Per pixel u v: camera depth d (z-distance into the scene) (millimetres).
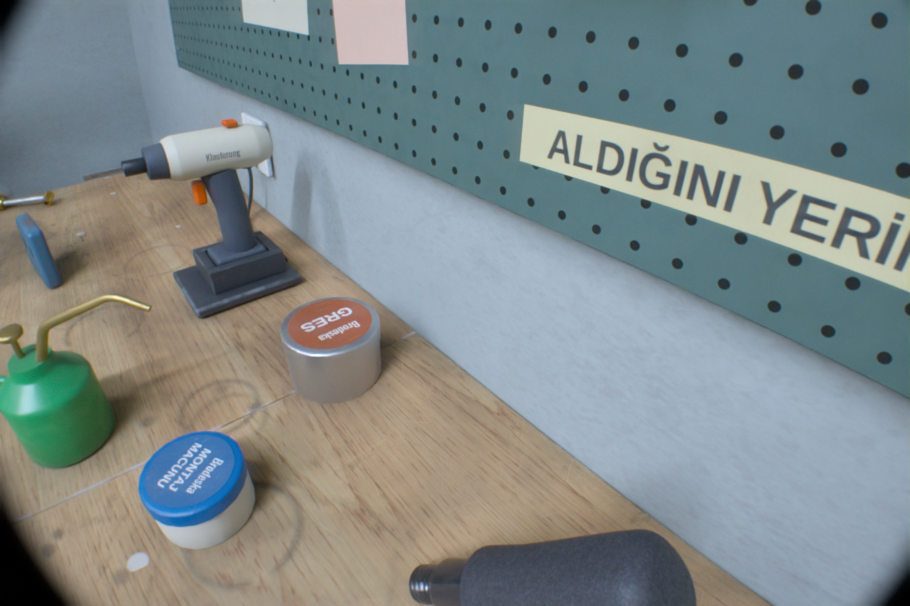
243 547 295
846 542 230
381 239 512
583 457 377
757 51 180
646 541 179
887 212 162
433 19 312
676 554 183
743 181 201
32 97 1201
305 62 466
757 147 192
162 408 392
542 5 247
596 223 268
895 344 172
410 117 366
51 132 1281
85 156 1382
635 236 252
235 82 641
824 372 219
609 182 252
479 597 216
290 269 580
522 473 365
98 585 253
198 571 276
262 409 403
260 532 306
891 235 163
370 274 559
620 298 301
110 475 327
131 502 311
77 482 316
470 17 288
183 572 274
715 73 195
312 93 475
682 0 195
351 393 418
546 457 380
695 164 215
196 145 458
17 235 644
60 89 1252
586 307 324
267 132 511
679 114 213
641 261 254
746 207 203
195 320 503
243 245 541
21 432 296
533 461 375
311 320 422
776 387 241
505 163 306
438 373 458
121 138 1441
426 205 428
